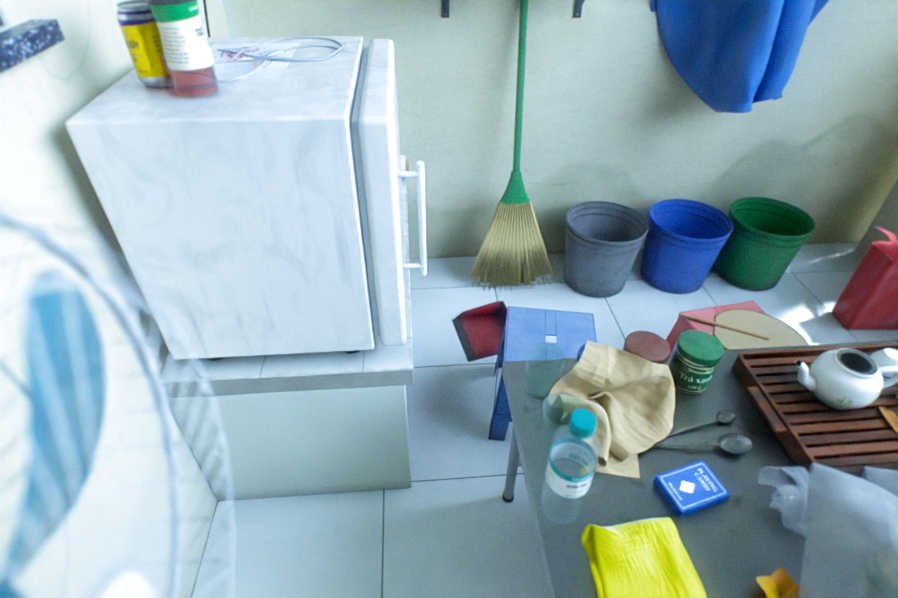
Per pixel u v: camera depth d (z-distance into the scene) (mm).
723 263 2015
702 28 1597
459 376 1626
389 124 756
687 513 801
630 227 1945
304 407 1096
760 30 1425
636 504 820
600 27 1624
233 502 1291
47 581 697
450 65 1656
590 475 716
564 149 1873
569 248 1887
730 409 969
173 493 423
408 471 1280
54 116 755
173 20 719
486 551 1209
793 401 942
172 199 796
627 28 1633
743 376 1002
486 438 1450
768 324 1422
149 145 741
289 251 874
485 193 1956
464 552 1207
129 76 867
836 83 1805
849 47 1730
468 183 1924
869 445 868
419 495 1315
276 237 855
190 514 1140
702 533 785
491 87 1711
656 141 1884
